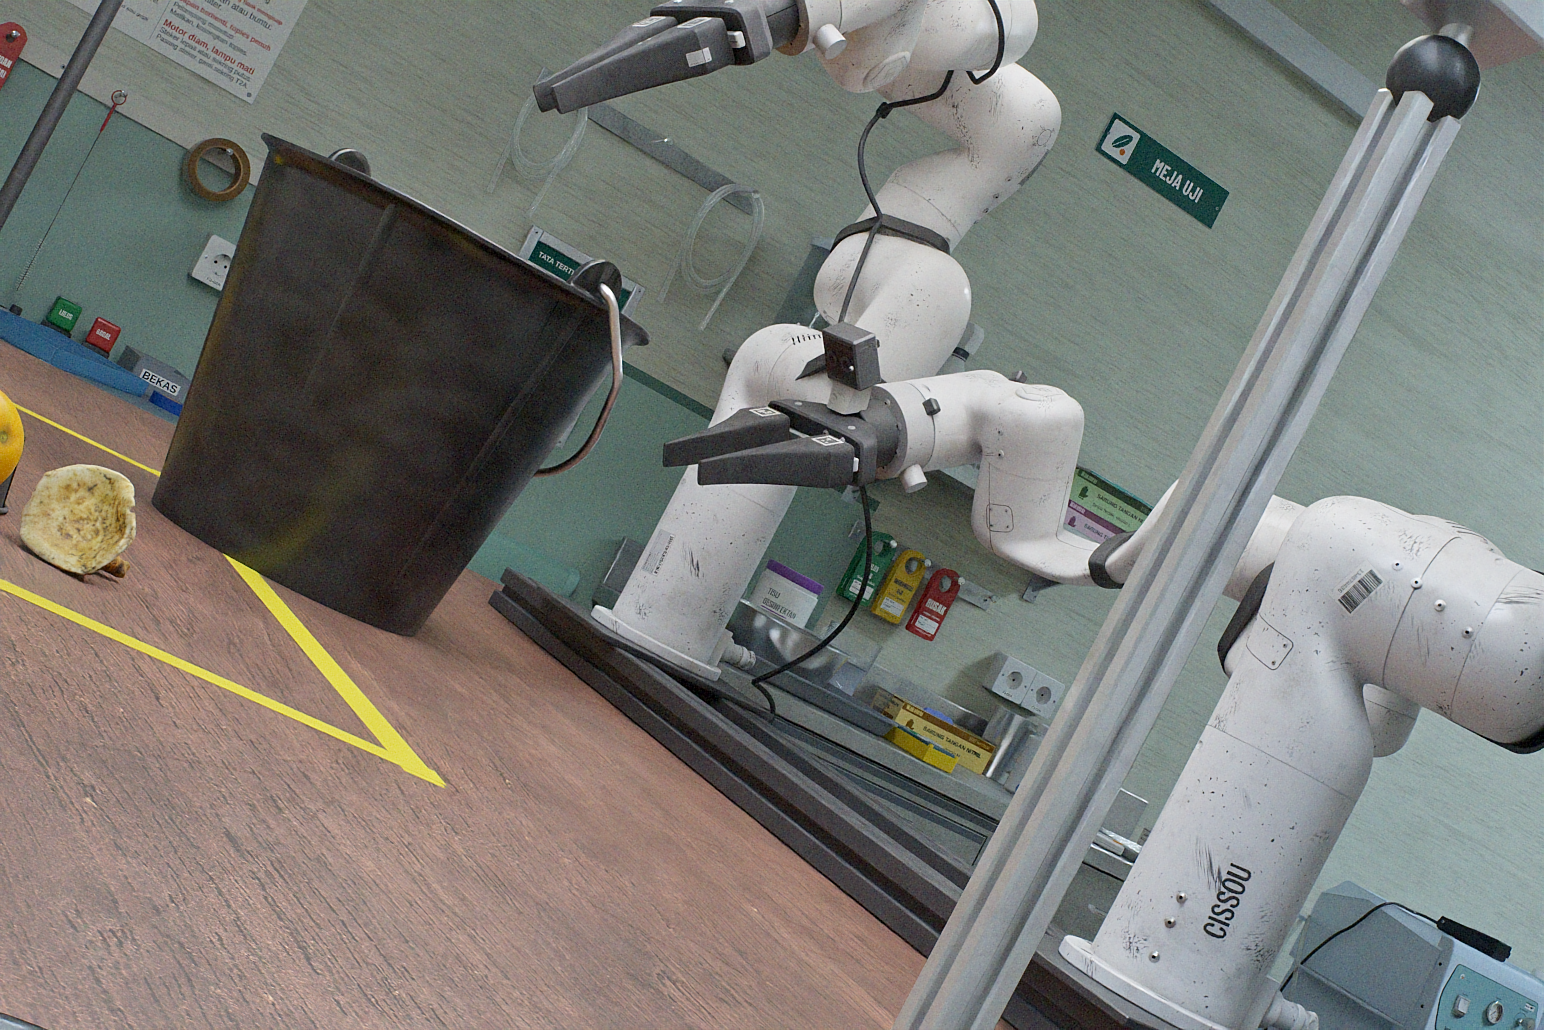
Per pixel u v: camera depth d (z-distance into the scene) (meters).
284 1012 0.622
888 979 1.210
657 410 4.332
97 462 1.642
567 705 1.687
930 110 1.989
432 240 1.476
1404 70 0.664
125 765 0.802
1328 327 0.667
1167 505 0.672
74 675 0.902
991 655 4.748
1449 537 1.259
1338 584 1.253
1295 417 0.663
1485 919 5.490
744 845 1.437
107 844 0.692
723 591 1.974
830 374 1.786
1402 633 1.237
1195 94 4.686
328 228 1.490
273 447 1.500
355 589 1.527
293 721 1.054
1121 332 4.724
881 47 1.634
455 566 1.587
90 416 1.939
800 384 1.919
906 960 1.310
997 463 1.793
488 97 4.077
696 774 1.680
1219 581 0.663
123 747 0.827
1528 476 5.265
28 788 0.706
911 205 1.997
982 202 2.013
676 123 4.234
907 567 4.617
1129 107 4.627
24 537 1.123
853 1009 1.071
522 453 1.566
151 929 0.632
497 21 4.056
